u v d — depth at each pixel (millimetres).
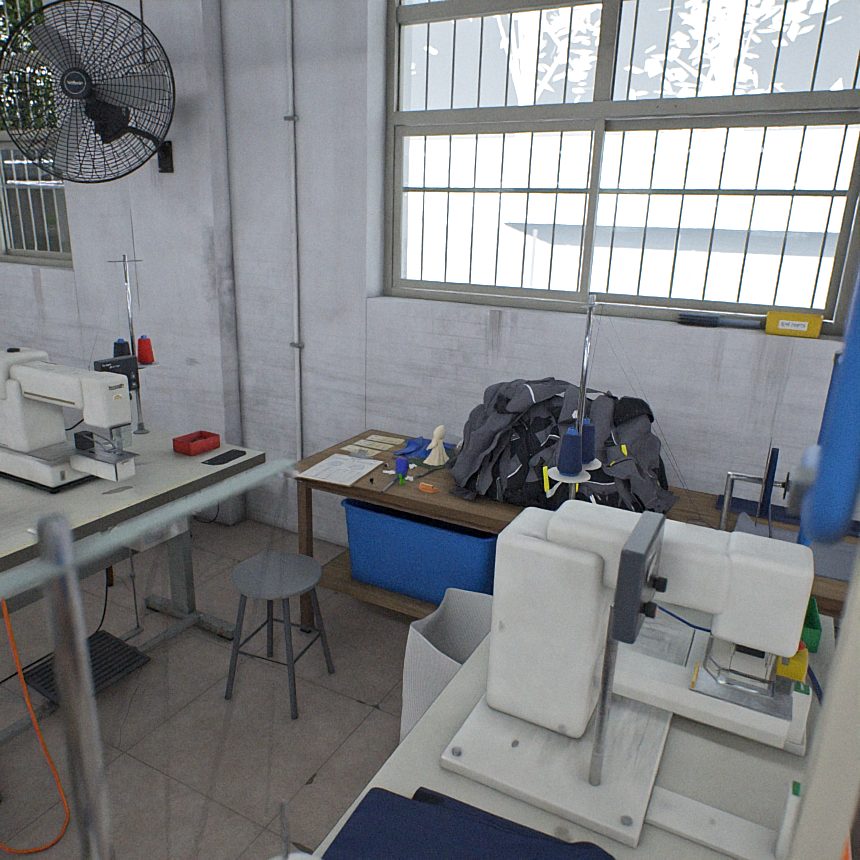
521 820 999
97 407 1975
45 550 323
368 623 2811
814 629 1413
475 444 2249
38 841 1787
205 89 3036
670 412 2549
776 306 2473
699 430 2516
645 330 2519
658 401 2560
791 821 917
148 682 2410
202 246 3266
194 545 3428
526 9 2611
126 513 2024
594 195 2638
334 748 2137
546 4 2556
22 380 2097
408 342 3002
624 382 2602
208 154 3115
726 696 1036
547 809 1012
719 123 2417
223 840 1808
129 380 2327
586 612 1053
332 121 2912
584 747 1114
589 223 2672
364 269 3016
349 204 2972
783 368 2336
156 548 3384
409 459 2655
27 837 1797
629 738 1137
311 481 2468
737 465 2483
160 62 2808
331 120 2913
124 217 3629
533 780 1044
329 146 2948
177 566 2708
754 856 942
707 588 975
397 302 2979
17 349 2173
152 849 1776
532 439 2199
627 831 960
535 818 1003
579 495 2135
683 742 1163
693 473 2564
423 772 1080
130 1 3110
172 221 3316
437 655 1926
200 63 3013
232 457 2473
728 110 2356
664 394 2543
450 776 1074
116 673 2308
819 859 408
